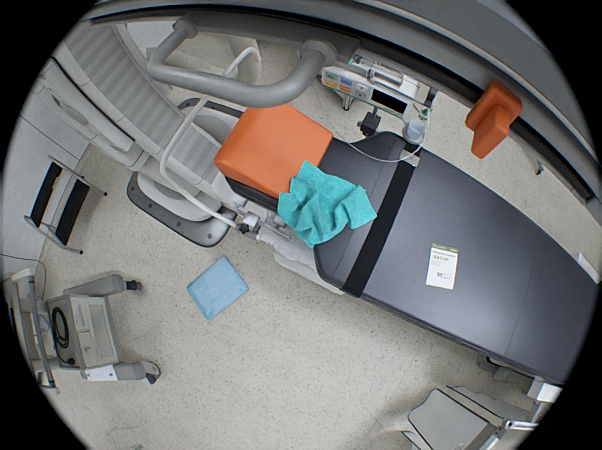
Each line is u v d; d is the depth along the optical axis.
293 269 1.150
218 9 0.095
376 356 1.443
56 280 1.608
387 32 0.076
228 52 1.979
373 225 0.708
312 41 0.081
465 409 0.939
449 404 1.081
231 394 1.420
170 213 1.670
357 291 0.676
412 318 0.659
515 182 1.632
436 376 1.387
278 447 1.327
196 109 0.549
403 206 0.718
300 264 1.113
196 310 1.539
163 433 1.344
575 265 0.641
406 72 0.090
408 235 0.700
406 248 0.693
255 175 0.674
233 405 1.403
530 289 0.642
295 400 1.403
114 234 1.666
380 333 1.472
